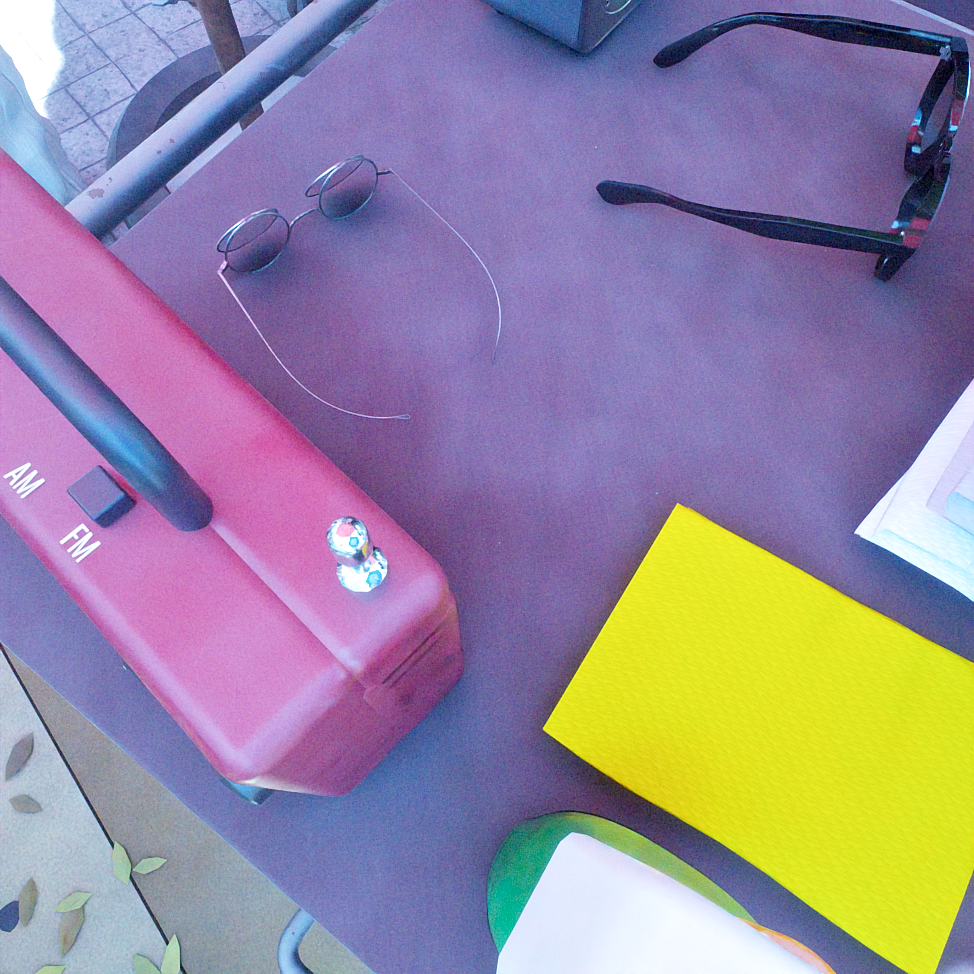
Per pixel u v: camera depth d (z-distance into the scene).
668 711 0.292
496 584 0.327
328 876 0.284
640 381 0.366
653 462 0.349
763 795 0.280
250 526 0.191
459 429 0.356
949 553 0.303
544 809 0.293
